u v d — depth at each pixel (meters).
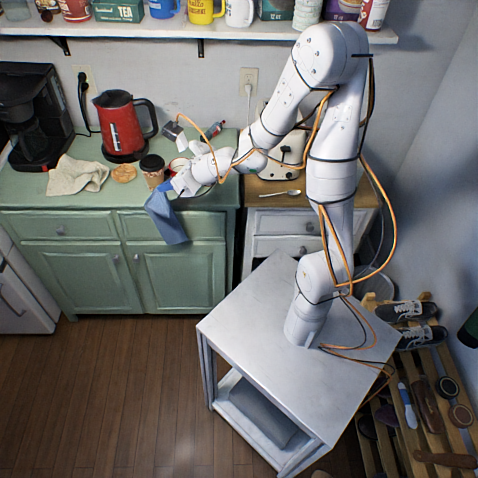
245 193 1.250
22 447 1.478
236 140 1.447
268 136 0.734
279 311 1.023
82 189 1.232
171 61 1.303
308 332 0.892
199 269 1.494
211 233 1.326
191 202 1.211
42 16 1.009
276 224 1.314
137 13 1.026
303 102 1.445
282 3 1.063
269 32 1.040
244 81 1.365
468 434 1.229
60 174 1.255
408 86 1.403
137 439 1.518
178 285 1.584
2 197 1.193
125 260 1.429
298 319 0.864
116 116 1.203
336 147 0.612
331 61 0.522
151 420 1.569
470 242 1.230
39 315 1.625
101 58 1.285
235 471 1.457
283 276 1.101
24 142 1.157
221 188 1.261
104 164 1.321
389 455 1.262
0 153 1.346
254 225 1.322
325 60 0.523
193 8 1.022
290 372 0.912
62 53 1.266
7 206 1.177
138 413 1.585
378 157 1.671
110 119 1.209
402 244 1.703
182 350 1.781
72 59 1.283
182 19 1.081
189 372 1.712
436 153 1.428
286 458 1.365
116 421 1.560
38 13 1.077
